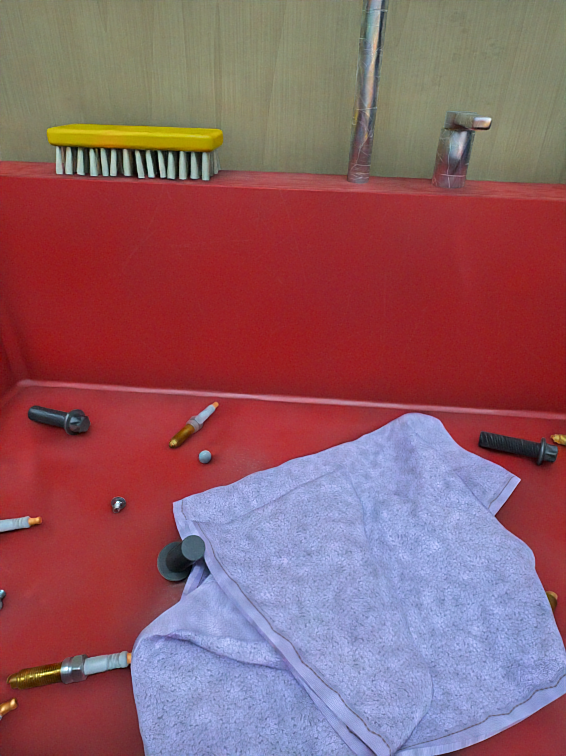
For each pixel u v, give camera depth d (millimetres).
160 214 473
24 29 491
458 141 455
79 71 507
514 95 491
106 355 552
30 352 558
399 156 528
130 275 505
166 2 472
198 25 479
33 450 474
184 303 515
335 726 264
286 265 488
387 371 537
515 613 304
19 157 557
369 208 456
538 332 503
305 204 459
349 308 505
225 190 458
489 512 369
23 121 536
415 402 554
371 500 382
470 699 289
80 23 485
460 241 465
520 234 458
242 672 282
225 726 259
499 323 502
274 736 265
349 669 271
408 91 496
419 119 508
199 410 538
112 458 467
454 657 308
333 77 494
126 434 499
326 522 340
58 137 460
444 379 537
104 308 525
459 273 480
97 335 541
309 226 468
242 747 255
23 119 535
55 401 545
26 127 539
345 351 529
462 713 282
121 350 548
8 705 273
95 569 363
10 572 359
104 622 328
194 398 558
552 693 277
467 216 454
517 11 456
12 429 501
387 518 368
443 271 480
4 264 508
